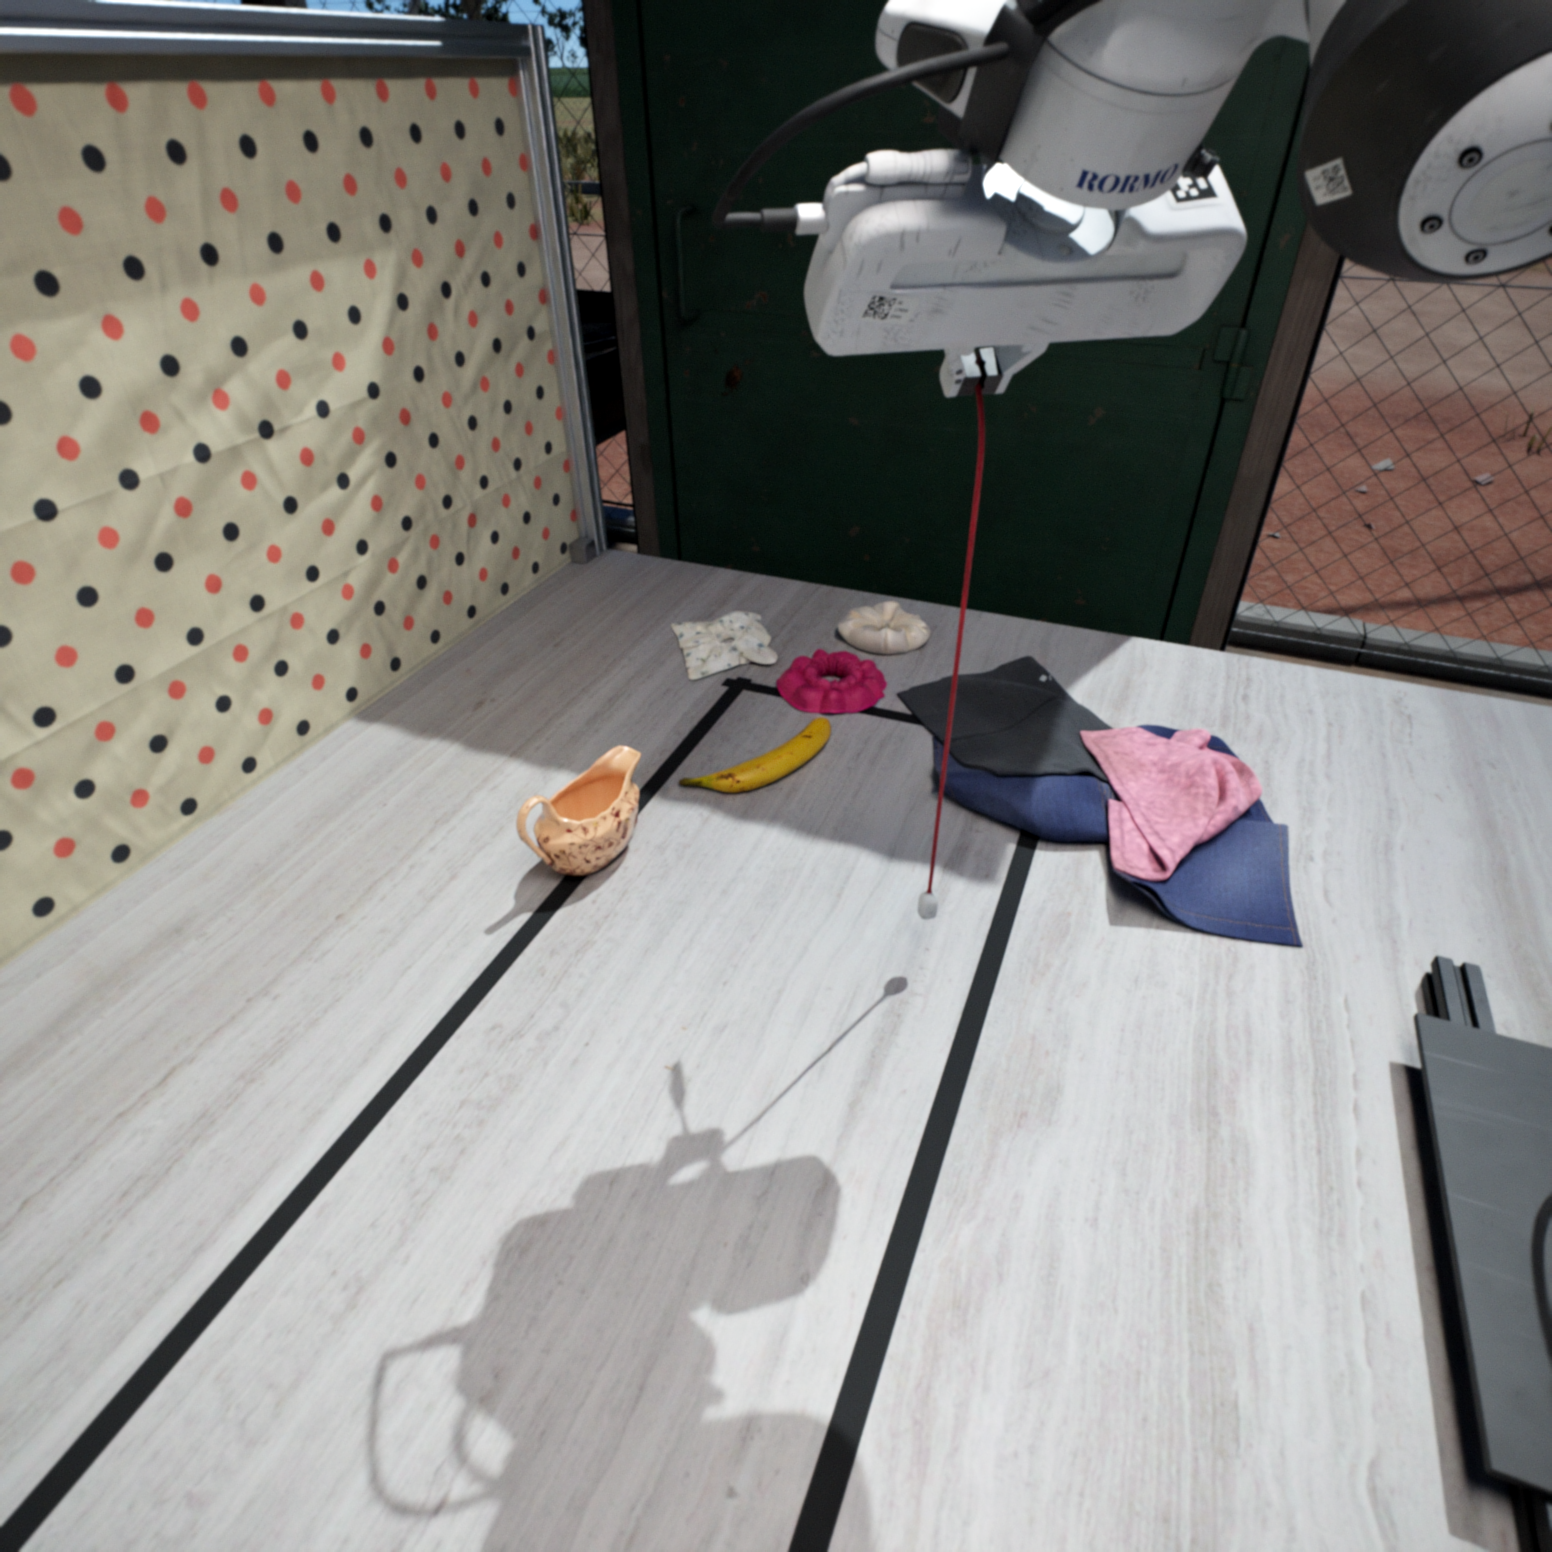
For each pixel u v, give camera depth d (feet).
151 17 2.225
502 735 3.336
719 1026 2.316
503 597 4.100
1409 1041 2.271
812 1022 2.325
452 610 3.811
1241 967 2.460
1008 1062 2.228
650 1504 1.545
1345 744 3.267
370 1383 1.689
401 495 3.419
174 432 2.593
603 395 7.311
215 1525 1.525
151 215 2.414
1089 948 2.516
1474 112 0.799
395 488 3.385
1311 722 3.378
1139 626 5.229
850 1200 1.958
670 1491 1.559
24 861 2.472
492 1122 2.108
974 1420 1.638
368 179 2.995
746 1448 1.607
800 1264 1.854
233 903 2.667
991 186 1.372
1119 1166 2.016
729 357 5.271
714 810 2.992
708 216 4.896
